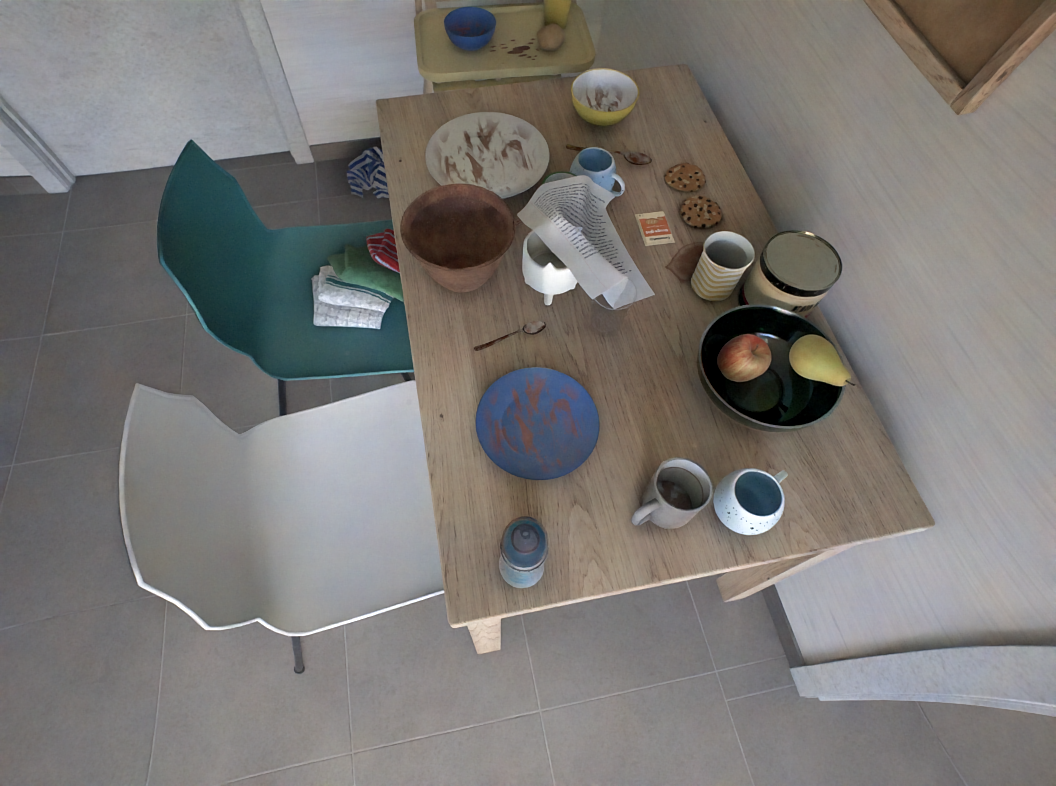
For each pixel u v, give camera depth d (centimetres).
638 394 102.2
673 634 154.0
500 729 143.4
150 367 190.1
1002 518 86.0
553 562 88.5
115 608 155.5
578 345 106.8
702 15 142.9
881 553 111.4
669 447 97.5
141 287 205.1
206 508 109.1
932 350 92.3
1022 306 78.2
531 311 110.3
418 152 130.0
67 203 223.2
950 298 87.7
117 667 149.0
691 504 92.0
